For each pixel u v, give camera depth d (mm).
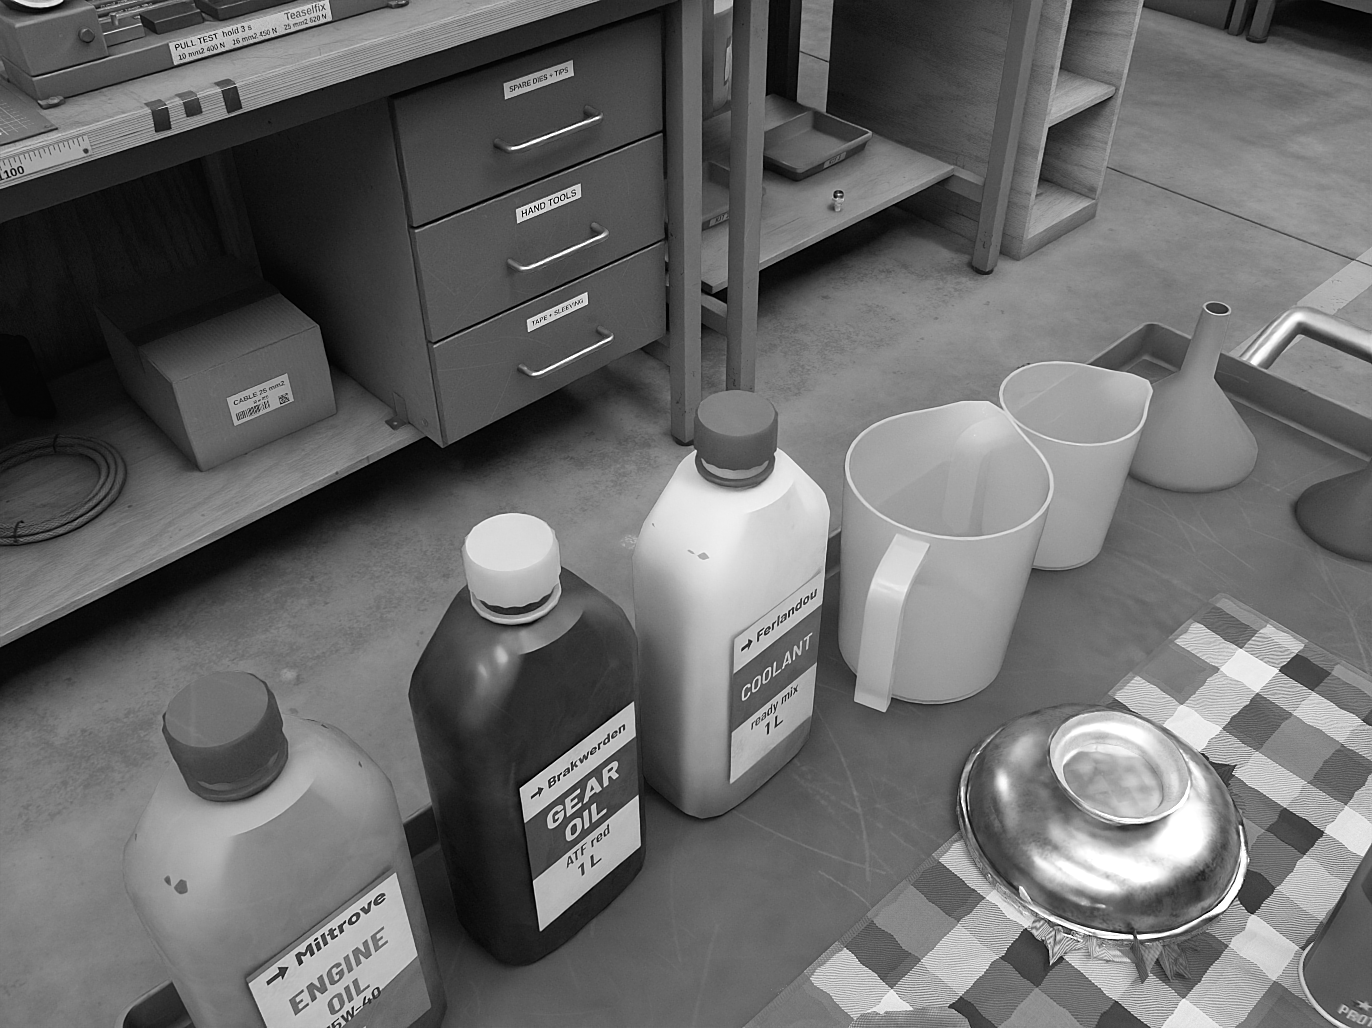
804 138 2858
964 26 2708
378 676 1948
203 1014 488
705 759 652
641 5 1799
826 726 738
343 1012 527
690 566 577
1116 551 849
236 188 2458
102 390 2143
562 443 2383
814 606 644
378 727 1872
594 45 1810
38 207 1366
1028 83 2655
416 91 1650
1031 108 2677
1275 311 2716
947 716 743
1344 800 695
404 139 1670
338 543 2177
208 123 1399
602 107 1876
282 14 1484
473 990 616
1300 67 3712
